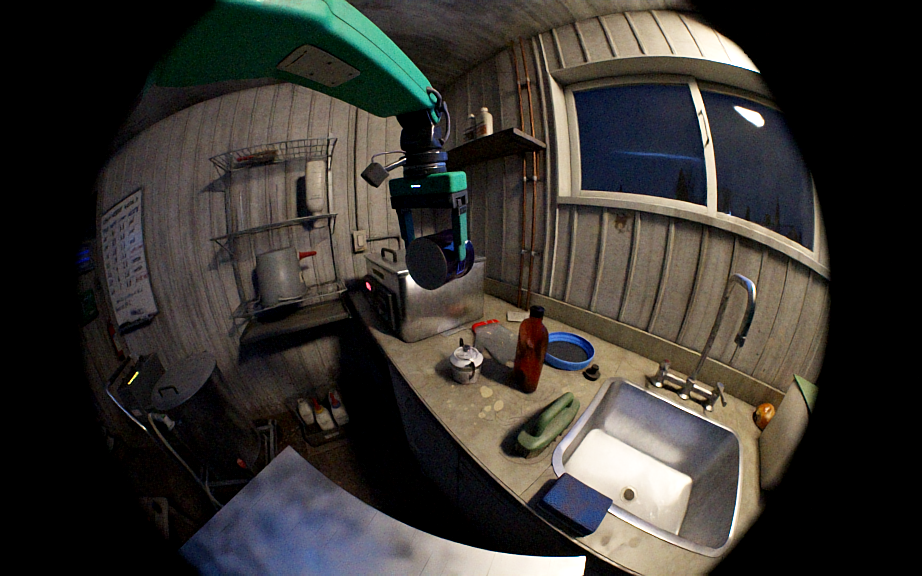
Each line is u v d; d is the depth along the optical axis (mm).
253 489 165
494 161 913
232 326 807
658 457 317
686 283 394
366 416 1345
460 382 520
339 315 948
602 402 468
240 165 621
